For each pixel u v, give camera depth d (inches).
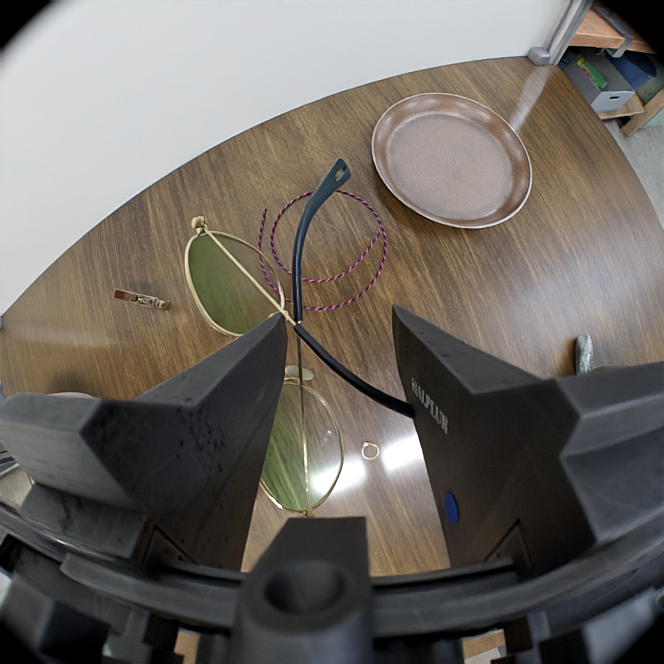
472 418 1.97
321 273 14.61
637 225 12.57
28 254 14.51
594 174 13.03
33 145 8.56
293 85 13.37
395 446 13.89
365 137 14.66
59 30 4.72
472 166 13.74
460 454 2.20
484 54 13.54
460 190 13.78
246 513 2.80
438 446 2.67
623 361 12.54
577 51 24.16
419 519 13.57
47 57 5.40
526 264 13.49
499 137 13.39
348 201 14.61
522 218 13.57
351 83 14.48
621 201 12.75
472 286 13.78
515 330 13.45
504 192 13.51
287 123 15.20
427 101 13.55
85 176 12.43
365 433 14.08
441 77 14.32
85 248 16.50
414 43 12.18
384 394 3.34
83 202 14.03
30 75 5.55
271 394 3.52
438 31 11.40
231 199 15.32
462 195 13.76
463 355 2.48
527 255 13.49
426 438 2.99
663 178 39.30
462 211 13.75
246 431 2.89
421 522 13.55
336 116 14.90
